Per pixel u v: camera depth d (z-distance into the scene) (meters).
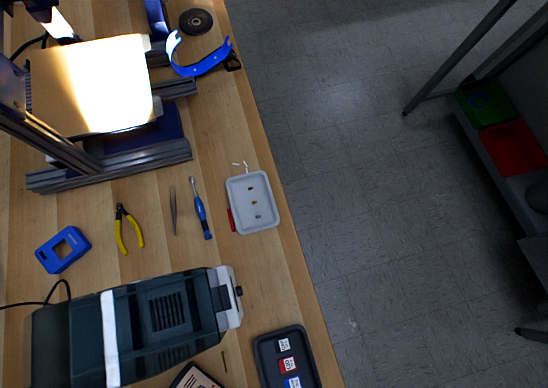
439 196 1.510
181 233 0.558
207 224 0.555
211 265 0.539
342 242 1.418
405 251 1.410
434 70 1.789
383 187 1.520
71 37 0.574
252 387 0.475
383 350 1.262
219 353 0.491
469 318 1.314
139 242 0.540
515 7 1.976
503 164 1.333
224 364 0.481
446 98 1.570
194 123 0.641
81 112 0.506
